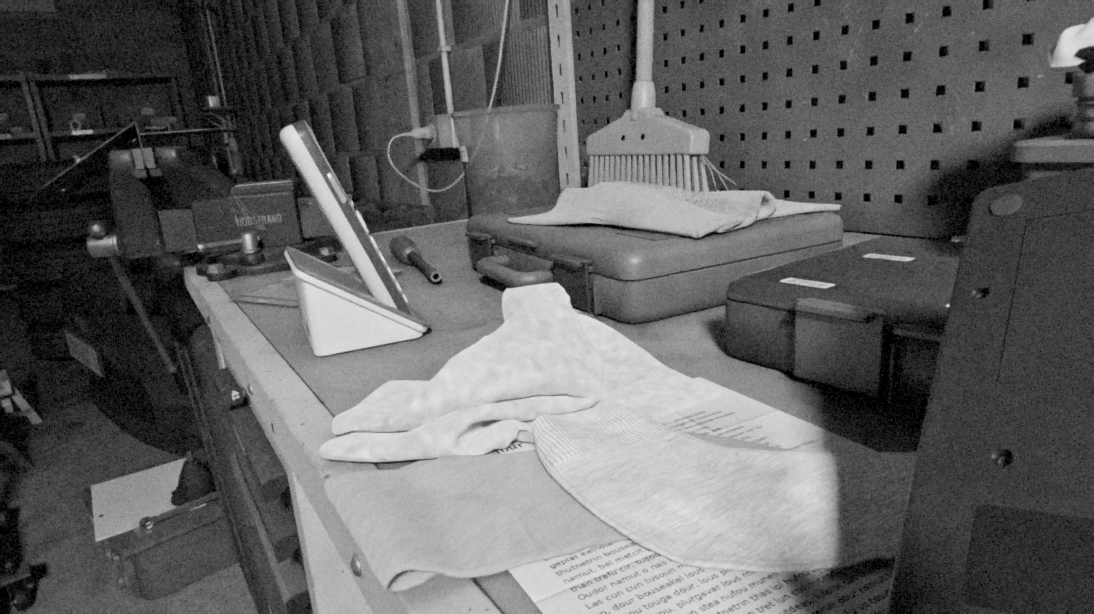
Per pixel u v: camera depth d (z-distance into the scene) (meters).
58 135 5.677
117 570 1.818
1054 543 0.162
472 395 0.348
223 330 0.632
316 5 2.676
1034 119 0.647
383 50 2.101
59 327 3.726
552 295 0.396
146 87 6.331
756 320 0.414
